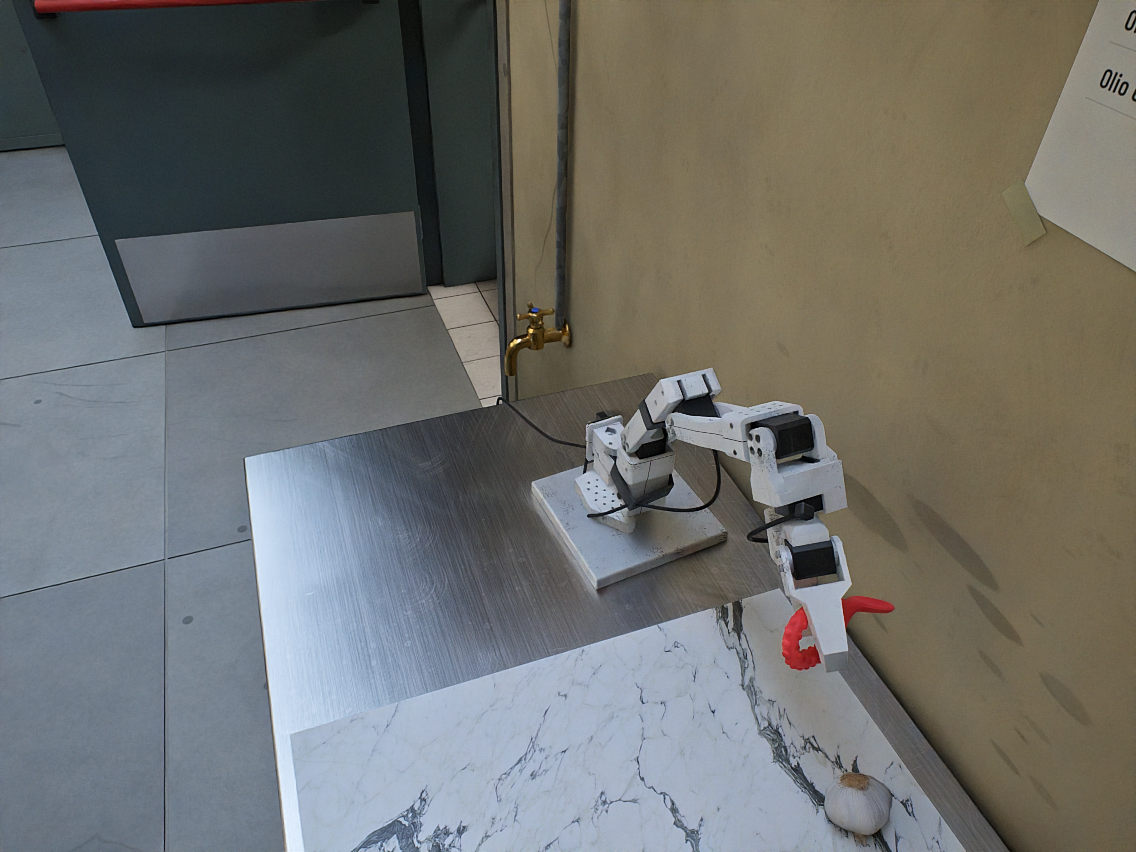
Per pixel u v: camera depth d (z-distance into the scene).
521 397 1.976
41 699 1.707
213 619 1.866
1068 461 0.554
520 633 0.826
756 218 0.851
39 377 2.544
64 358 2.622
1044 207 0.529
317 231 2.696
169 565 1.983
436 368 2.609
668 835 0.673
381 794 0.696
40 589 1.928
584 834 0.673
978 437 0.625
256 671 1.765
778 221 0.815
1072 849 0.622
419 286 2.912
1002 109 0.545
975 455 0.632
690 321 1.043
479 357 2.658
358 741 0.732
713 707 0.762
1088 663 0.573
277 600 0.853
